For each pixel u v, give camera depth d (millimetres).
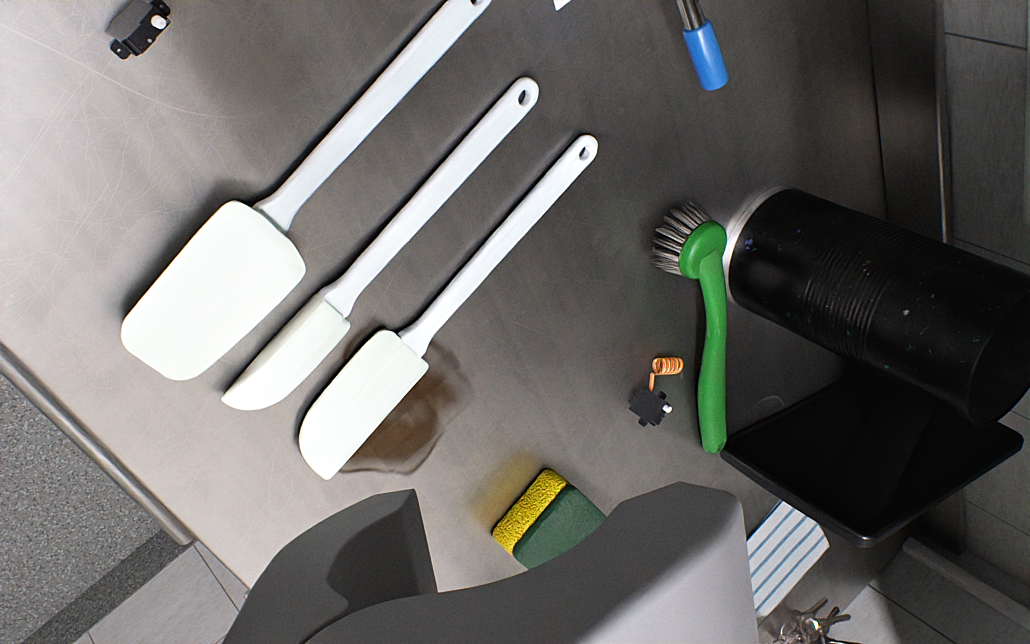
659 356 733
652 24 594
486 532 694
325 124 490
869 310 641
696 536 204
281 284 491
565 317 653
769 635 1049
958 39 687
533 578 193
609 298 672
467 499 668
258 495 559
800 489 774
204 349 482
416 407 605
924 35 688
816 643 1035
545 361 659
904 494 770
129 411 489
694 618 194
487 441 657
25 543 1488
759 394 839
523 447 681
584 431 715
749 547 933
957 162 764
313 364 531
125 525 1581
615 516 219
